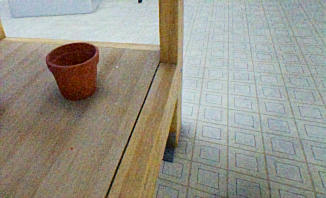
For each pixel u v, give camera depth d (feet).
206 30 3.937
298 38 3.282
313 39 3.202
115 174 1.163
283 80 2.660
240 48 3.329
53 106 1.651
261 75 2.792
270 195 1.718
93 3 5.678
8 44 2.725
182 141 2.229
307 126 2.128
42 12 6.065
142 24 4.588
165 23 1.730
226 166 1.954
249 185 1.800
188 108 2.562
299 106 2.326
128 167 1.164
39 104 1.697
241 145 2.087
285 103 2.386
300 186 1.732
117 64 1.957
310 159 1.881
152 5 5.349
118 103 1.558
